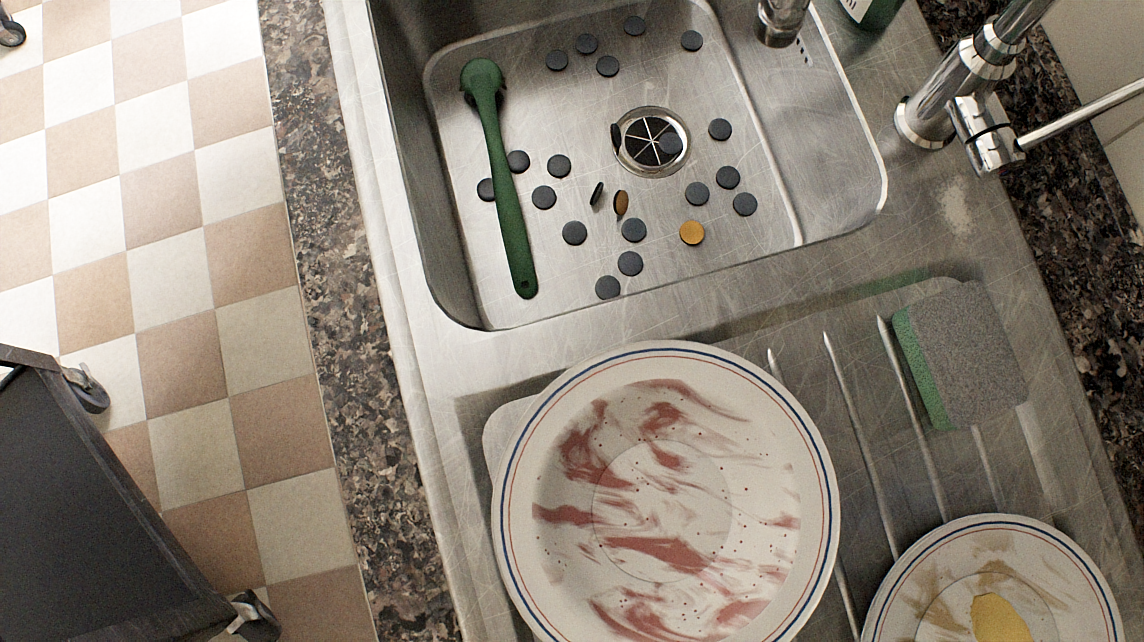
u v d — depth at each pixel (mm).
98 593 1115
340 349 492
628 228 683
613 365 439
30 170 1511
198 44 1577
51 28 1600
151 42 1582
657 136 709
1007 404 445
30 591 1115
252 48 1570
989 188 512
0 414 1187
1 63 1580
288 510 1337
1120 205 459
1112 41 434
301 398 1386
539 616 405
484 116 677
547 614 406
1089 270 497
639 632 411
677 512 452
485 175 703
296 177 522
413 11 665
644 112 715
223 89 1547
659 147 705
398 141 528
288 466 1356
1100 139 471
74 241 1468
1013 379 449
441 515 462
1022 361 482
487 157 707
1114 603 421
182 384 1394
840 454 476
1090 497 460
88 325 1424
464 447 474
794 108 630
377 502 468
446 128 715
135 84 1556
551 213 693
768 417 432
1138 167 444
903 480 471
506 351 488
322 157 525
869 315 498
